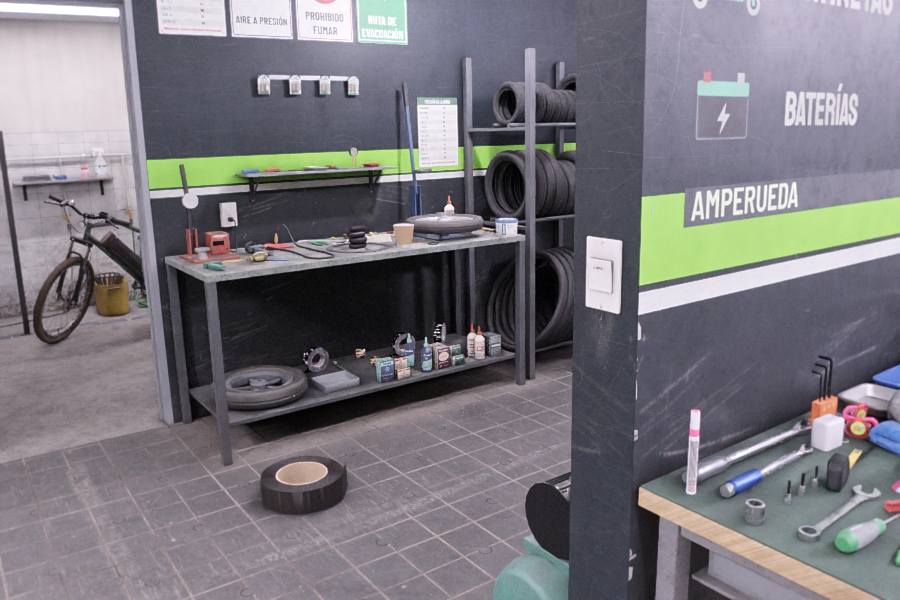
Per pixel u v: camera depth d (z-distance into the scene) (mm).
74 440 3578
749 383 1356
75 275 6327
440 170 4472
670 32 1083
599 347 1219
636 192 1110
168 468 3261
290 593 2352
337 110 4022
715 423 1312
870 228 1536
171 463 3311
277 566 2505
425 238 4012
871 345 1625
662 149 1113
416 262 4479
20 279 5434
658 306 1166
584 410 1270
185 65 3527
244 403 3406
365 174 4184
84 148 6207
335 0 3909
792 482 1197
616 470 1226
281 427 3702
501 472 3166
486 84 4567
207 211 3703
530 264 4182
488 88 4580
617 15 1091
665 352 1195
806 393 1487
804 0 1269
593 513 1287
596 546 1292
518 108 4159
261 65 3741
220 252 3573
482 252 4759
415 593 2342
